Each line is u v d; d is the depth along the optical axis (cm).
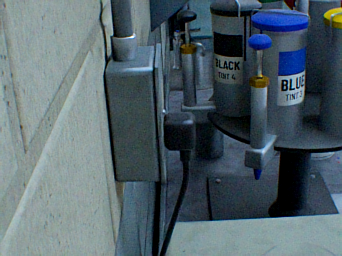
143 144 49.7
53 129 29.0
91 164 39.2
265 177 124.9
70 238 30.9
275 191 119.2
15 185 22.0
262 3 99.1
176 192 123.8
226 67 94.5
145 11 108.3
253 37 77.2
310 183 121.2
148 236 91.7
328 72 85.9
